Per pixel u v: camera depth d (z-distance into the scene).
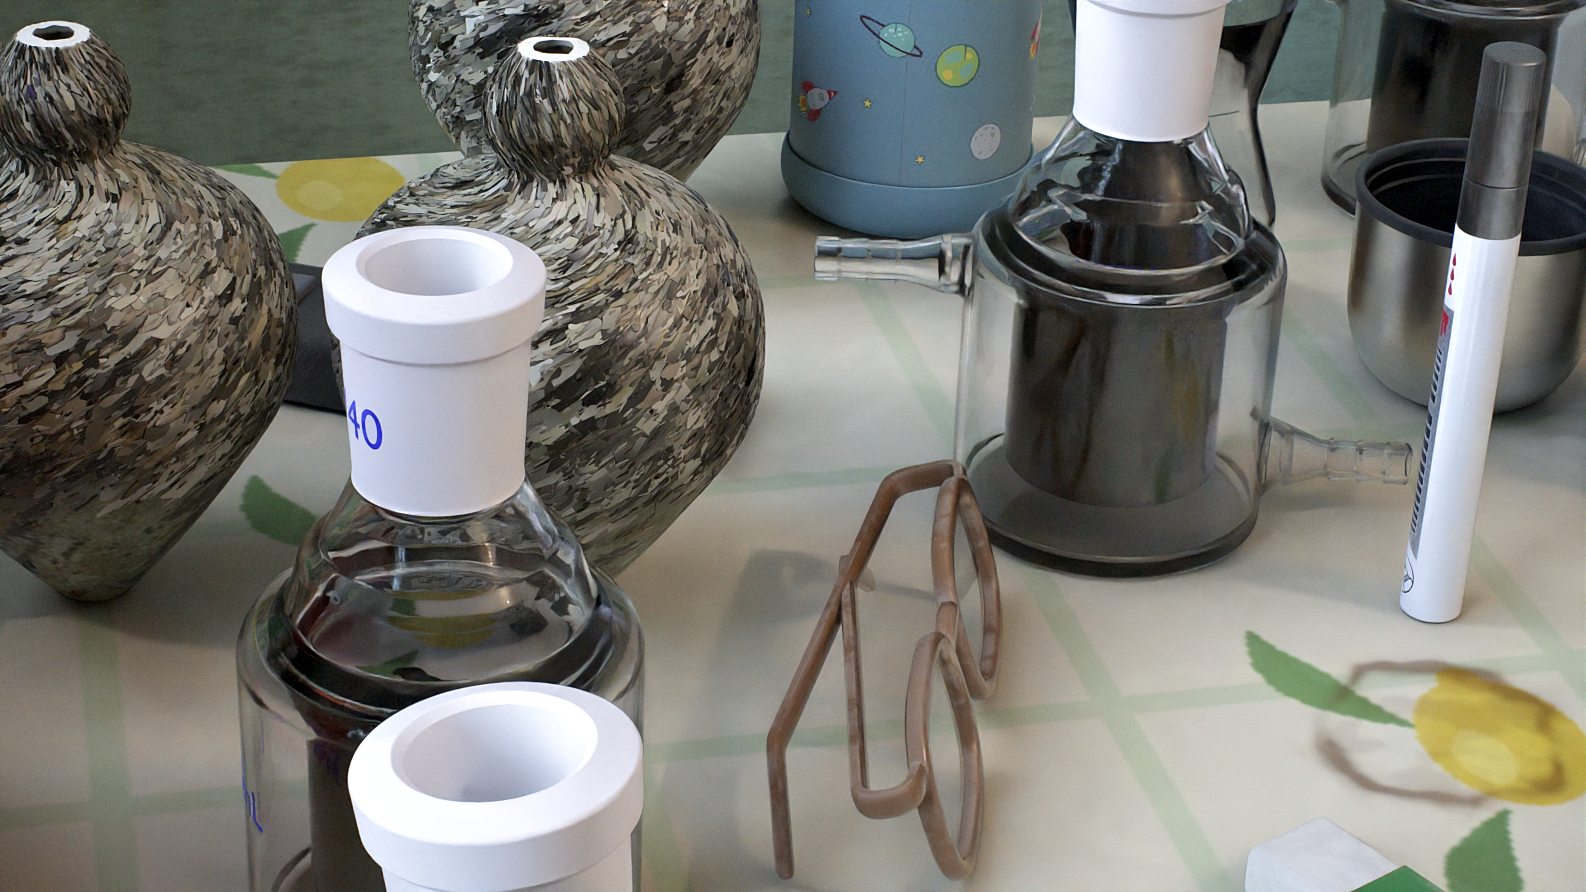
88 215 0.661
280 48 1.646
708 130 0.843
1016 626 0.728
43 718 0.680
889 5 0.871
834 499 0.776
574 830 0.405
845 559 0.703
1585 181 0.830
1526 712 0.704
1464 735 0.695
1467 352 0.702
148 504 0.678
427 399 0.546
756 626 0.723
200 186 0.683
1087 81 0.718
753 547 0.754
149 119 1.648
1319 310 0.879
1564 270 0.797
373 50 1.658
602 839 0.409
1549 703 0.708
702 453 0.677
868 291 0.879
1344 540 0.768
